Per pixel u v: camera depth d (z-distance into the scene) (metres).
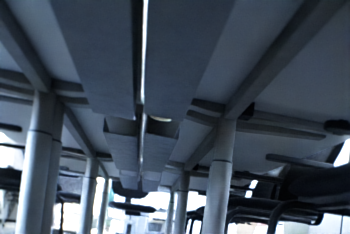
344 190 0.733
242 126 1.405
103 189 3.552
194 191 3.649
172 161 2.454
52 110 1.214
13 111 1.649
